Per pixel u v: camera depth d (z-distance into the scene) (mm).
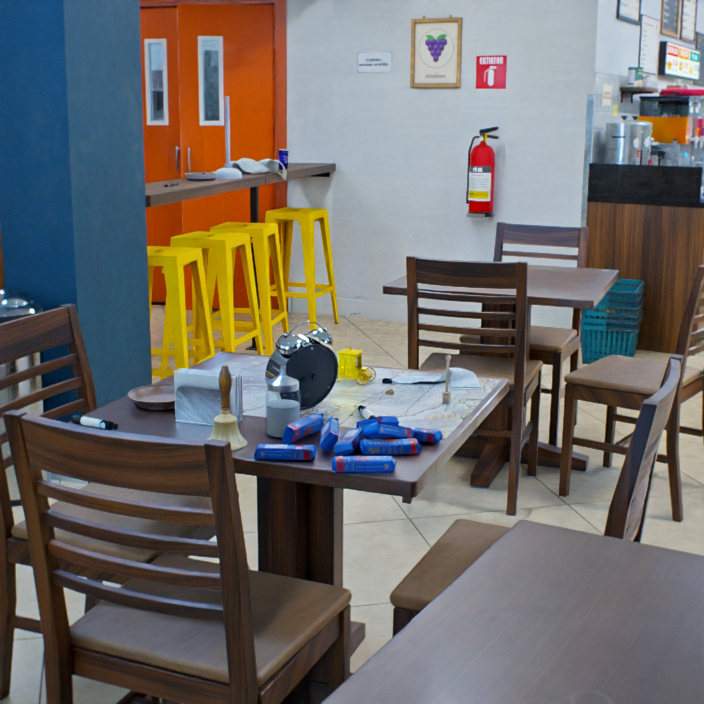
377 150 6805
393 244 6886
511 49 6243
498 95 6339
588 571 1461
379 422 1942
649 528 3531
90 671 1857
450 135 6541
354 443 1949
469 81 6410
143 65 7205
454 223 6648
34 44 3592
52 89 3612
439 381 2466
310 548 2333
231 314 5121
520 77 6251
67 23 3568
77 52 3649
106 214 3944
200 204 7126
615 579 1435
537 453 4025
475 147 6320
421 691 1153
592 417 4825
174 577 1661
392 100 6683
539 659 1222
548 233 4587
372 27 6648
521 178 6375
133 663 1815
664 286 6068
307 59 6870
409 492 1821
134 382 4274
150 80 7231
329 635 1981
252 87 6992
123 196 4070
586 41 6019
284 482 2247
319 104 6917
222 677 1743
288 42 6876
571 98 6129
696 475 4054
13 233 3776
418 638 1271
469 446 4242
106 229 3953
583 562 1490
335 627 2006
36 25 3575
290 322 6938
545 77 6178
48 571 1775
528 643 1260
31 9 3566
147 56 7177
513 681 1174
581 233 4510
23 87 3638
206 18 6852
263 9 6885
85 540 2265
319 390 2248
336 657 2050
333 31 6785
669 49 7427
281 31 6857
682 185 5894
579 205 6235
